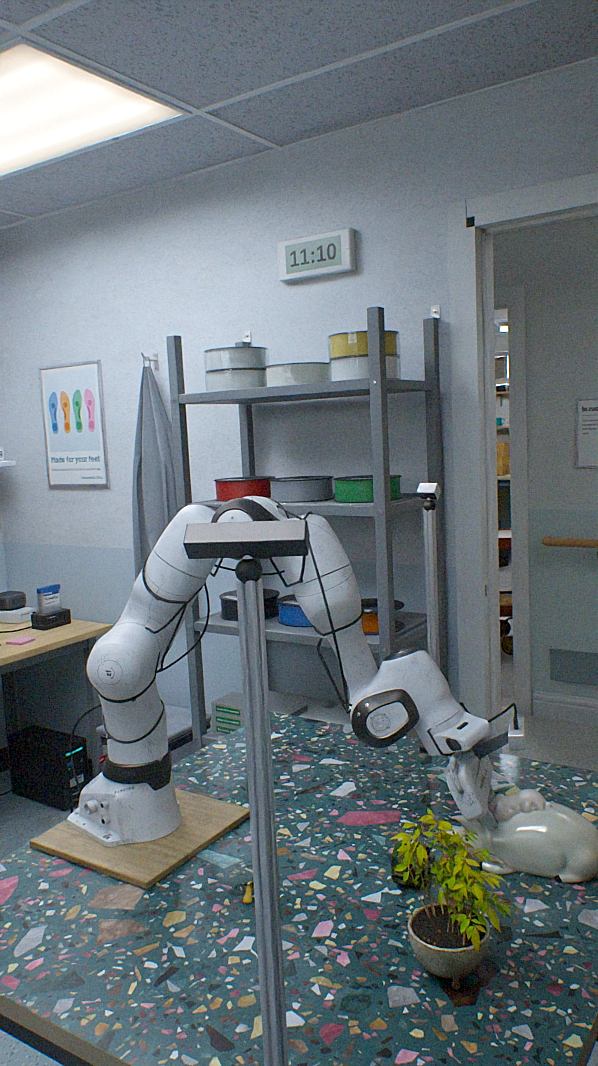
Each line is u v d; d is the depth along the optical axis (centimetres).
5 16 175.6
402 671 136.1
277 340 276.6
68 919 126.5
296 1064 95.5
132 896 131.9
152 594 141.6
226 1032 101.1
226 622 257.3
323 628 140.8
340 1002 105.3
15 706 368.1
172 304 300.0
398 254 248.3
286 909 126.2
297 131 251.1
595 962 110.7
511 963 111.3
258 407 284.5
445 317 242.6
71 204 316.9
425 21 186.5
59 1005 107.4
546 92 218.9
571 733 386.6
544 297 383.6
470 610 248.8
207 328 292.5
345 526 271.0
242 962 114.2
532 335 388.9
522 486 399.7
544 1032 98.6
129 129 240.6
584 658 393.4
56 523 351.3
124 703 142.4
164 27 183.4
